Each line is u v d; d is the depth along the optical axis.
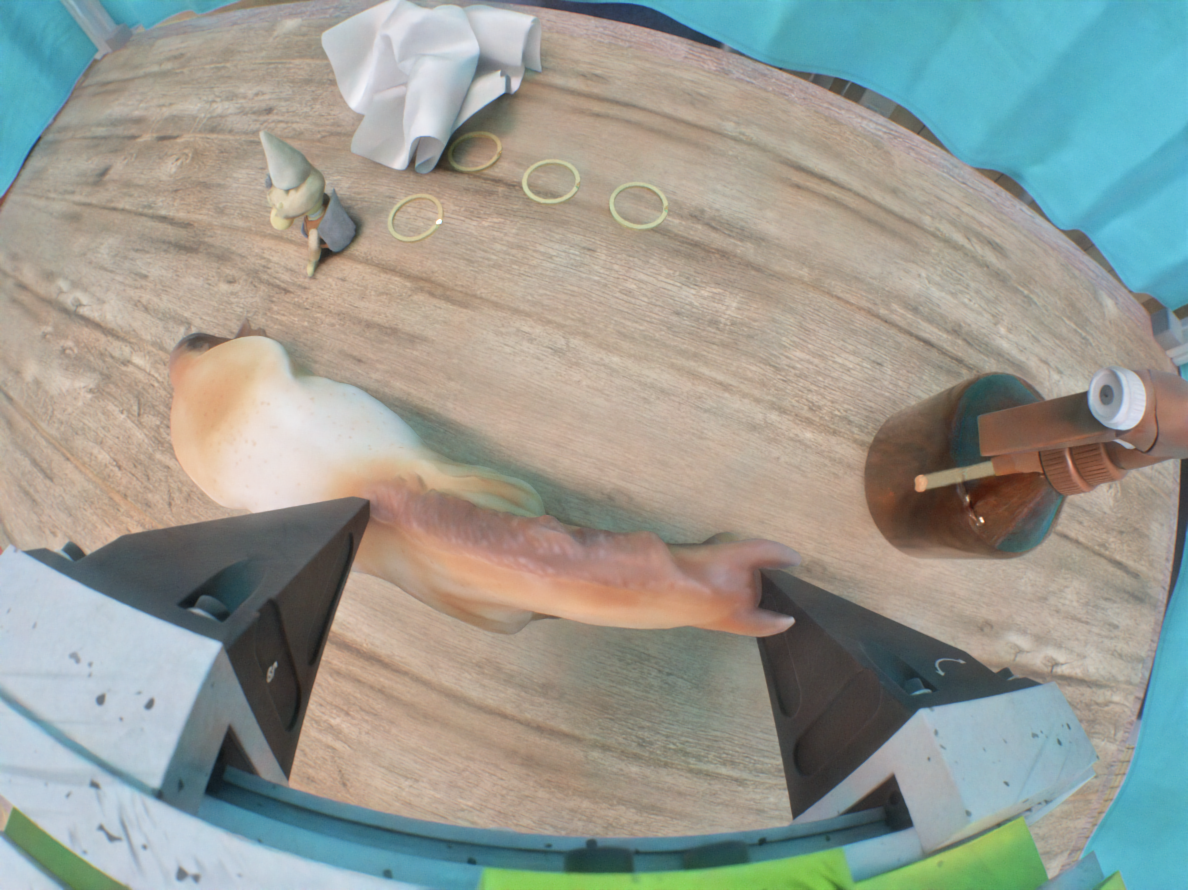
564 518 0.241
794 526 0.243
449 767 0.218
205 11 0.312
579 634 0.232
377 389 0.248
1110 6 0.102
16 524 0.222
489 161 0.269
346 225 0.246
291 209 0.208
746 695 0.229
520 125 0.278
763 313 0.261
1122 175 0.202
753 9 0.258
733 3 0.262
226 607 0.053
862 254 0.270
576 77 0.286
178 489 0.235
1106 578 0.242
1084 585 0.241
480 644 0.230
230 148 0.275
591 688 0.228
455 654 0.229
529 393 0.250
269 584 0.062
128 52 0.309
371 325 0.254
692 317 0.259
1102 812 0.835
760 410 0.252
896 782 0.058
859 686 0.074
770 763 0.223
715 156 0.278
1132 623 0.236
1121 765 0.866
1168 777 0.163
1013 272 0.276
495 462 0.244
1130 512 0.251
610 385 0.252
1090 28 0.127
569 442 0.247
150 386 0.244
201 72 0.292
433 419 0.246
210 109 0.283
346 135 0.275
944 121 0.280
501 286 0.259
